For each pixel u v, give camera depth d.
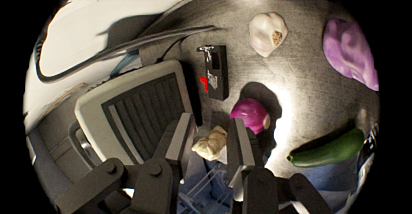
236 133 0.060
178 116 0.285
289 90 0.166
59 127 0.699
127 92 0.188
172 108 0.266
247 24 0.160
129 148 0.201
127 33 0.240
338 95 0.096
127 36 0.264
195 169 2.034
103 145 0.161
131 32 0.247
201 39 0.235
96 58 0.062
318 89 0.125
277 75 0.171
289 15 0.104
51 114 0.565
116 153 0.182
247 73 0.207
